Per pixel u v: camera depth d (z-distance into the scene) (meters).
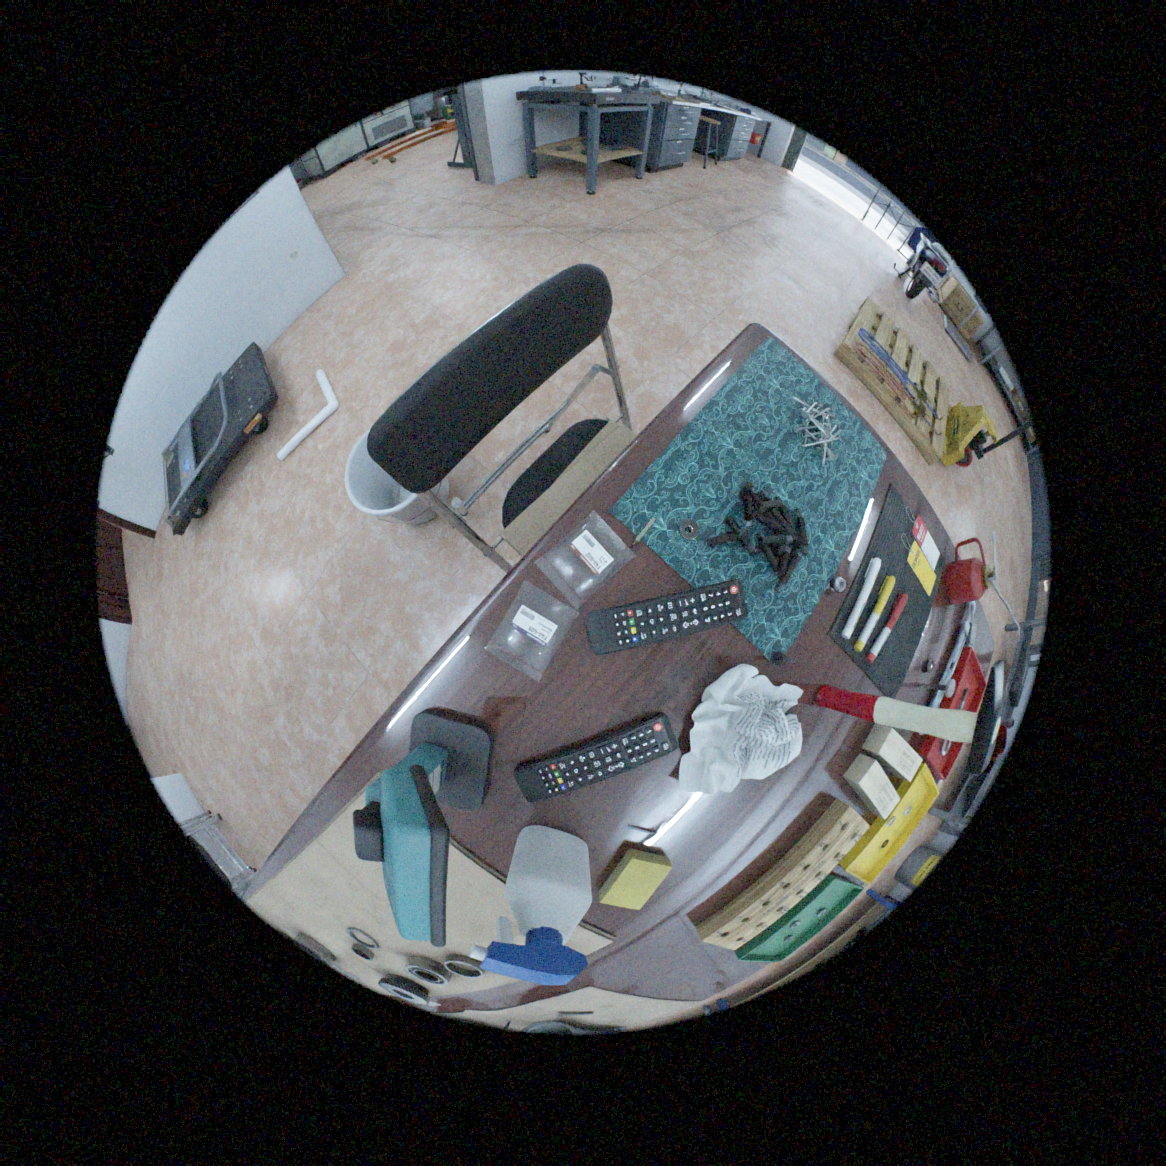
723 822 0.392
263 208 0.592
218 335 1.001
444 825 0.169
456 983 0.300
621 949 0.345
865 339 1.286
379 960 0.299
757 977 0.782
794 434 0.479
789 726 0.378
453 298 1.402
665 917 0.360
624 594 0.444
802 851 0.351
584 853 0.356
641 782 0.405
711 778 0.376
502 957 0.155
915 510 0.467
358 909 0.335
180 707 1.054
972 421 1.019
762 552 0.450
